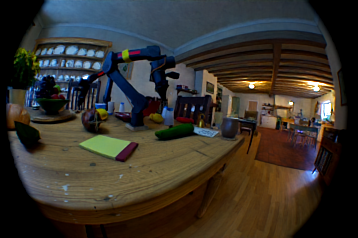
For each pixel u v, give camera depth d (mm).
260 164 1211
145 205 93
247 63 2477
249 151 1832
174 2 1206
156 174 156
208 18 1569
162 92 474
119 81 408
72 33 1042
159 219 453
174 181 142
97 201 61
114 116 678
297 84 2203
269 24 901
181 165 197
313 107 2191
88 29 1350
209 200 454
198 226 391
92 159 142
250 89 5536
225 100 5603
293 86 2606
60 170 64
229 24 1574
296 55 981
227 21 1497
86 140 195
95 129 282
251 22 1200
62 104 282
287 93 3706
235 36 1593
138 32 2243
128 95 419
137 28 2049
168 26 2035
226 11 1204
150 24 1933
